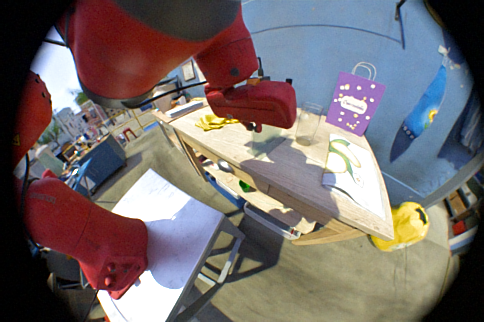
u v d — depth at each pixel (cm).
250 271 51.5
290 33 38.3
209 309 28.7
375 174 21.6
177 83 149.8
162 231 16.8
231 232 30.7
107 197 82.0
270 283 44.1
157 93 70.7
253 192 75.7
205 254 16.2
